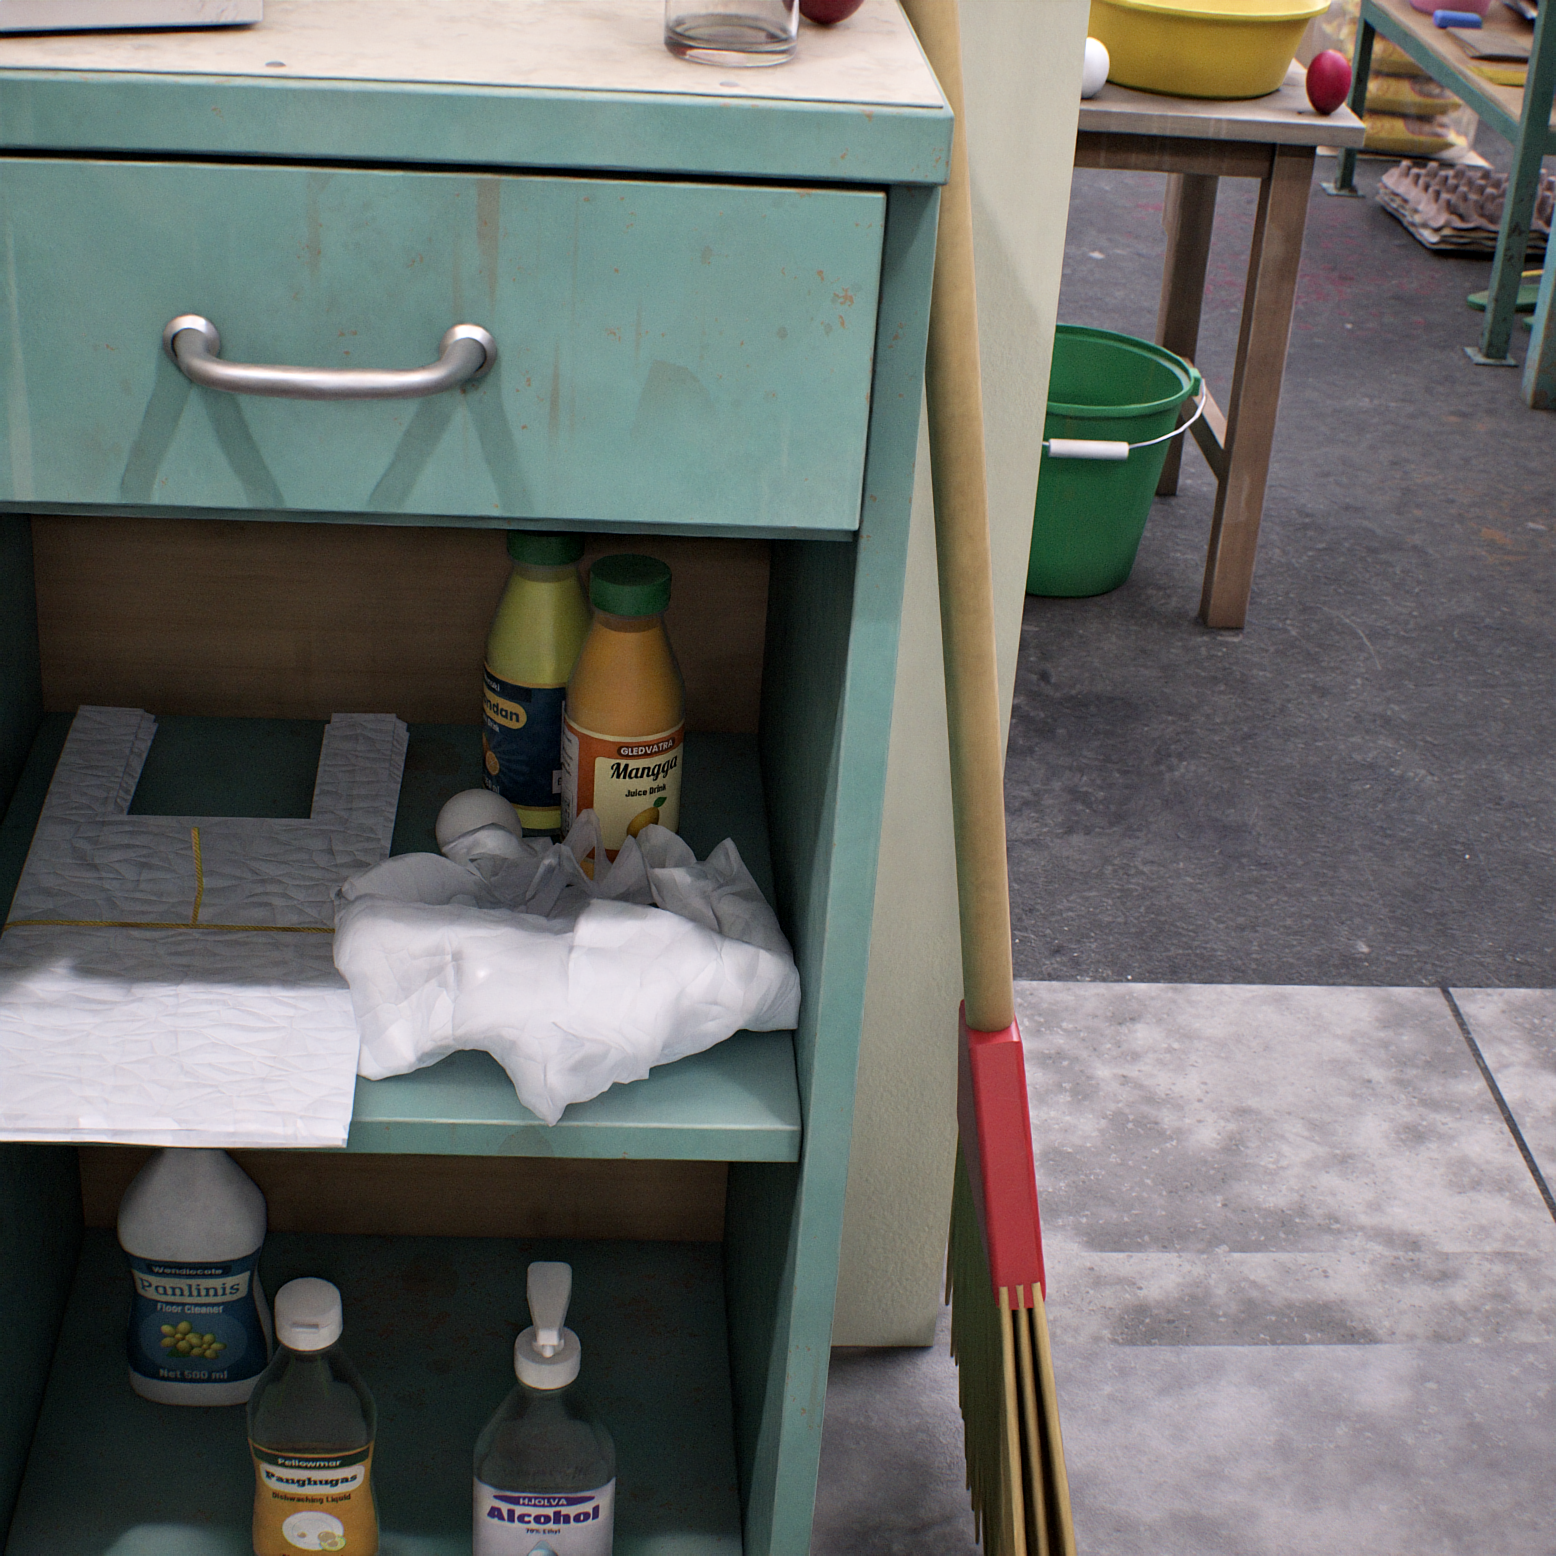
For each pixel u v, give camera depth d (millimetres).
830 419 980
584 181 932
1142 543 2973
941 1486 1617
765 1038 1224
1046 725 2554
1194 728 2570
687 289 953
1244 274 3925
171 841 1317
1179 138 2543
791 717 1292
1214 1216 1879
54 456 967
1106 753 2510
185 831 1327
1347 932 2245
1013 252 1389
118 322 945
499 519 1021
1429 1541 1594
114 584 1430
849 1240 1689
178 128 912
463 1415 1503
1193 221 2954
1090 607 2807
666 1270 1632
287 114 912
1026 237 1386
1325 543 3012
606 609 1269
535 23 999
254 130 914
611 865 1254
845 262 952
